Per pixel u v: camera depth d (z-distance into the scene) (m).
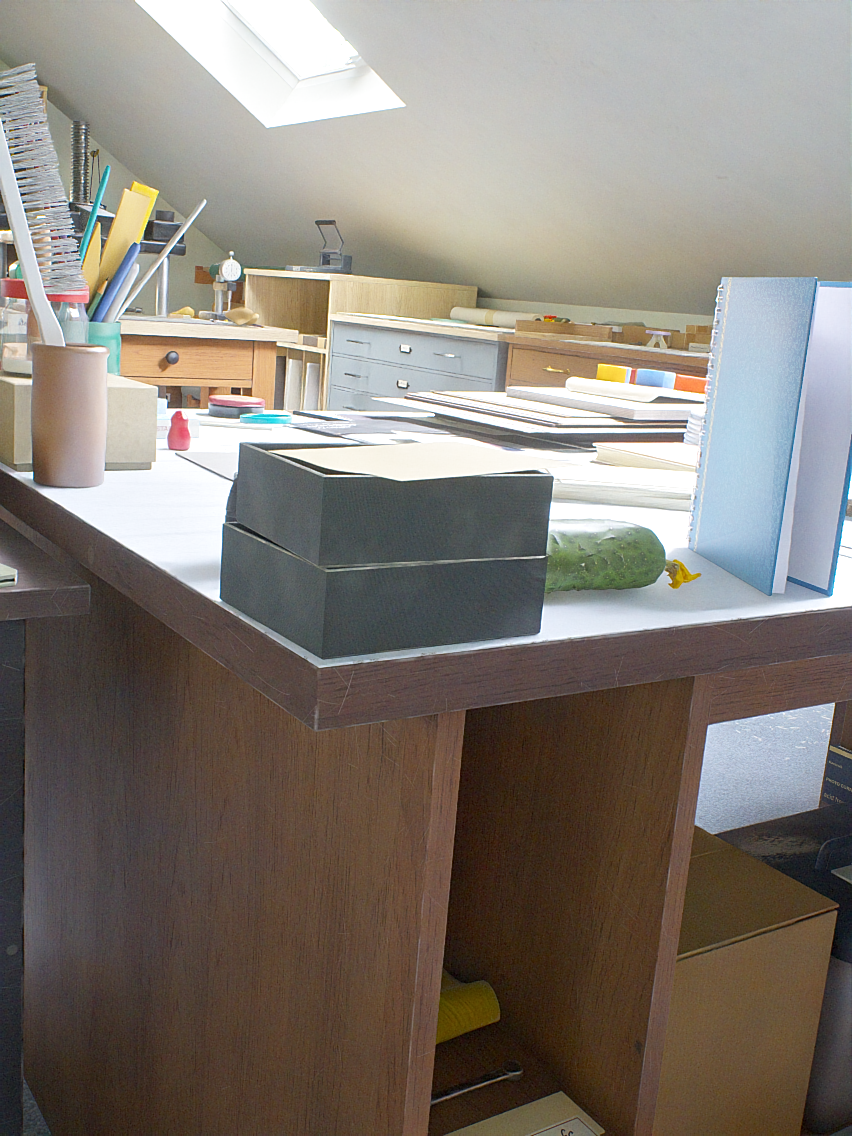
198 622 0.715
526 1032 0.963
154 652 1.048
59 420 0.988
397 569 0.612
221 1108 0.979
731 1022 1.236
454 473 0.619
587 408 1.648
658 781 0.820
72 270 0.991
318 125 5.185
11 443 1.060
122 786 1.139
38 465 1.005
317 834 0.809
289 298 6.203
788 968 1.269
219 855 0.952
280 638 0.631
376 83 4.886
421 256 5.897
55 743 1.319
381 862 0.740
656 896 0.829
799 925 1.262
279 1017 0.876
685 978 1.178
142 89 6.008
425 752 0.690
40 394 0.989
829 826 1.650
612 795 0.861
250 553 0.657
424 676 0.627
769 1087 1.301
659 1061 0.859
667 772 0.813
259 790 0.882
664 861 0.820
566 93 3.856
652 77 3.520
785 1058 1.305
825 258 3.865
